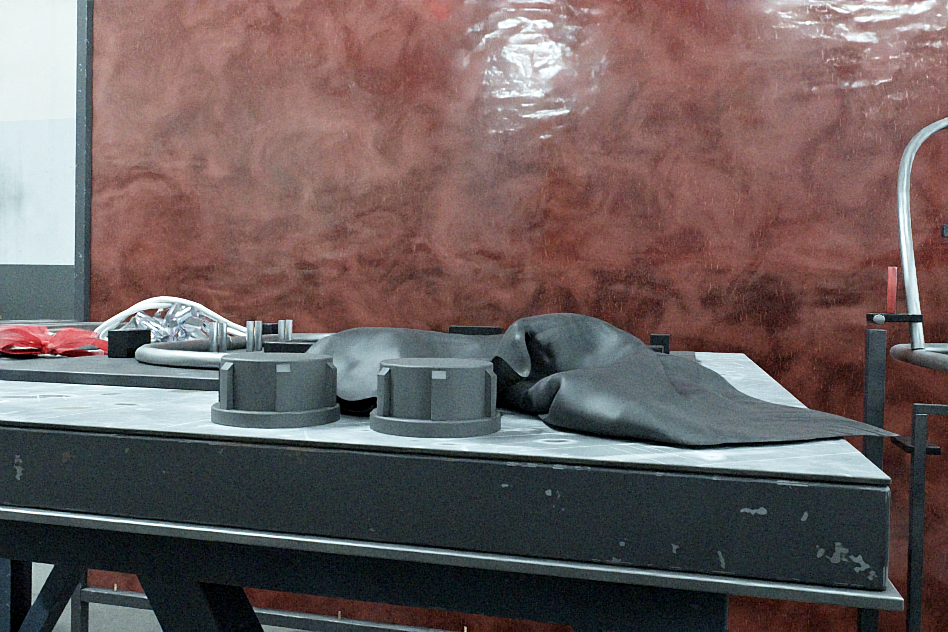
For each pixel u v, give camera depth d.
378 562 0.380
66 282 3.950
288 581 0.392
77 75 1.668
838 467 0.296
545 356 0.445
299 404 0.368
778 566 0.289
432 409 0.343
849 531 0.283
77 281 1.675
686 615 0.346
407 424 0.344
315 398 0.374
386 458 0.325
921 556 0.849
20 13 3.996
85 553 0.421
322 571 0.387
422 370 0.346
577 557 0.307
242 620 0.423
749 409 0.428
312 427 0.365
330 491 0.332
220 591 0.420
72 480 0.362
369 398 0.406
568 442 0.338
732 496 0.292
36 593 2.317
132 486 0.355
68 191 3.940
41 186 3.979
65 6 3.931
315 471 0.333
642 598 0.350
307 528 0.334
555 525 0.309
